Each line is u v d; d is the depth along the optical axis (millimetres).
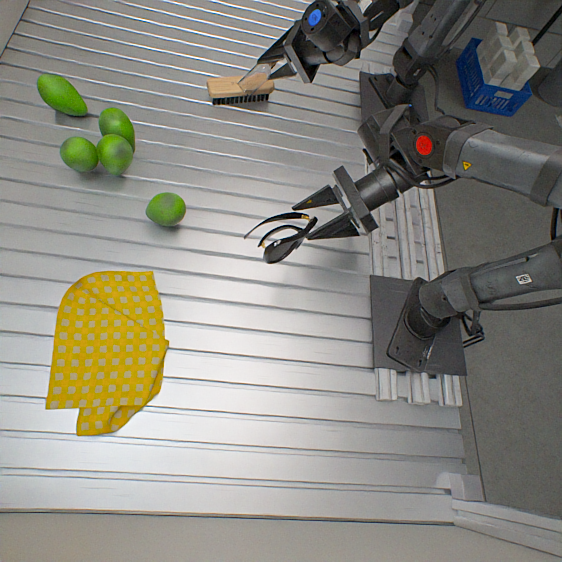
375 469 666
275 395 684
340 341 763
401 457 694
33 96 842
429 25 822
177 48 990
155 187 809
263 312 743
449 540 517
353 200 606
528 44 2131
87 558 334
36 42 905
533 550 495
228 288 749
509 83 2185
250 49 1043
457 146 485
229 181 851
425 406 730
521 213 2003
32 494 559
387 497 651
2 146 778
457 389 724
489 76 2150
